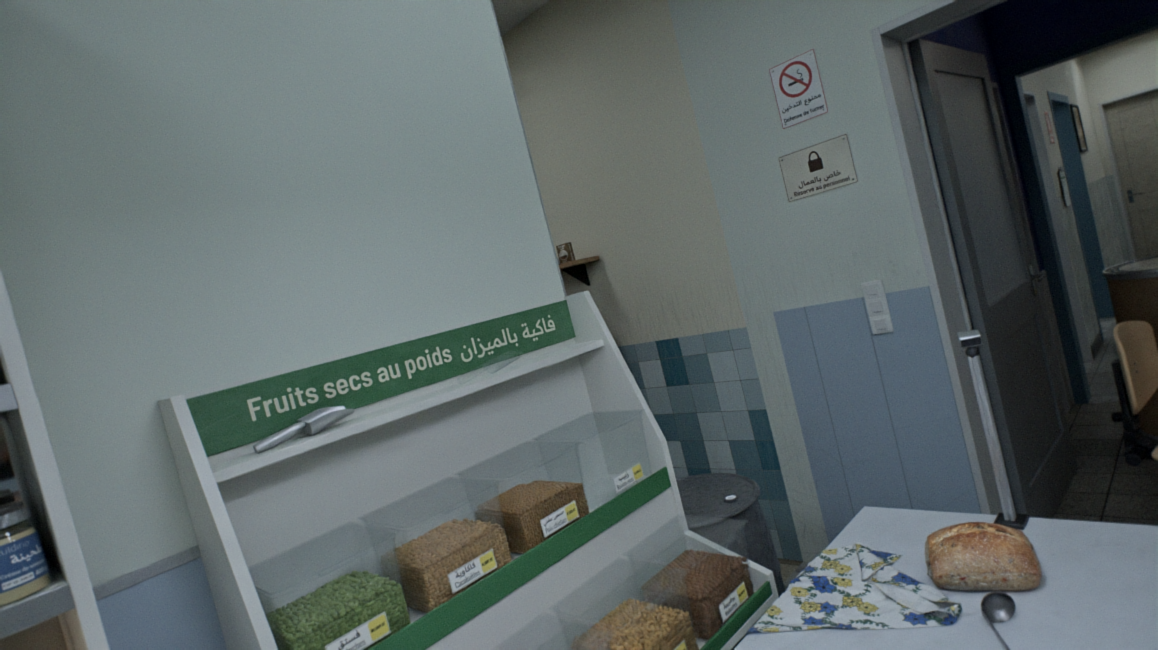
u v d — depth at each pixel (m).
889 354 2.565
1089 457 3.358
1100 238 6.299
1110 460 3.266
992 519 1.523
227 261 1.344
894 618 1.242
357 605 1.201
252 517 1.291
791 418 2.923
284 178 1.452
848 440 2.756
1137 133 7.200
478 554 1.397
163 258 1.264
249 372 1.342
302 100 1.508
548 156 3.650
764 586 1.640
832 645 1.212
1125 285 3.320
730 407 3.140
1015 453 2.617
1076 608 1.144
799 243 2.730
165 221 1.276
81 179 1.191
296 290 1.434
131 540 1.164
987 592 1.253
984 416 1.469
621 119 3.244
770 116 2.706
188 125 1.331
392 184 1.641
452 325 1.684
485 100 1.897
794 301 2.799
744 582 1.638
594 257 3.507
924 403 2.511
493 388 1.745
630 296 3.438
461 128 1.820
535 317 1.873
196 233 1.311
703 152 2.960
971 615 1.197
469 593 1.332
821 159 2.591
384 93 1.664
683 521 1.836
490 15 1.961
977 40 3.823
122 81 1.260
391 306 1.589
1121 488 2.966
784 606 1.374
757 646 1.266
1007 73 4.056
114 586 1.134
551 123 3.582
